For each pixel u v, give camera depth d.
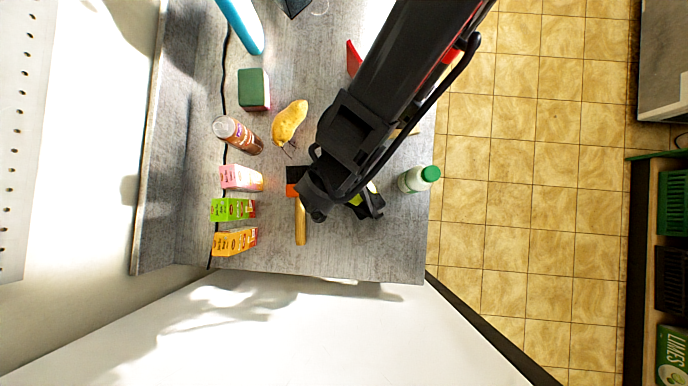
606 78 1.387
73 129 0.324
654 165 1.246
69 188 0.325
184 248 0.509
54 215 0.311
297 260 0.504
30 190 0.269
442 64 0.275
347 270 0.501
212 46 0.524
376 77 0.169
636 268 1.300
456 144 1.388
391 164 0.508
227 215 0.392
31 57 0.261
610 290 1.341
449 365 0.311
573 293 1.344
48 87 0.294
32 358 0.300
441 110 1.397
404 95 0.168
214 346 0.310
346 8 0.522
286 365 0.286
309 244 0.504
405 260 0.500
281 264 0.504
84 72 0.331
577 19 1.403
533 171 1.374
